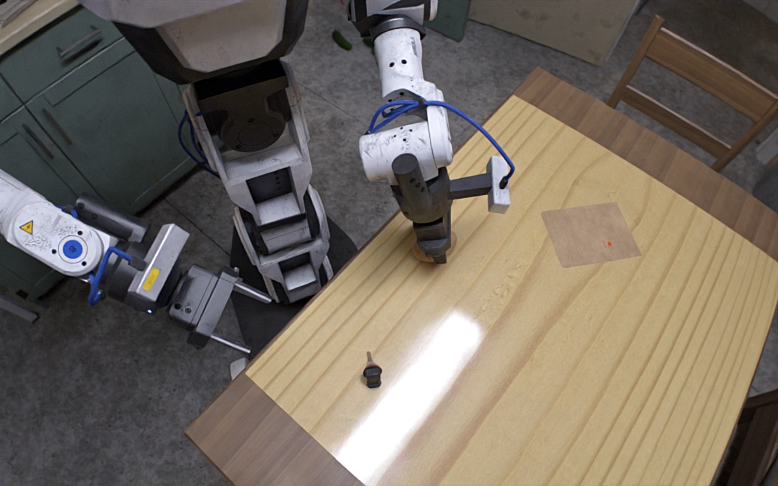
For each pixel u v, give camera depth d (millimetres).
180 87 1446
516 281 809
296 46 2226
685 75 1012
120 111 1321
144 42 444
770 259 840
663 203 897
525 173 925
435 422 695
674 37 973
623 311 784
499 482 654
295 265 1207
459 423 694
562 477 657
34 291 1435
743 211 898
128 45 1200
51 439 1345
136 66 1270
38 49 1000
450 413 701
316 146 1919
